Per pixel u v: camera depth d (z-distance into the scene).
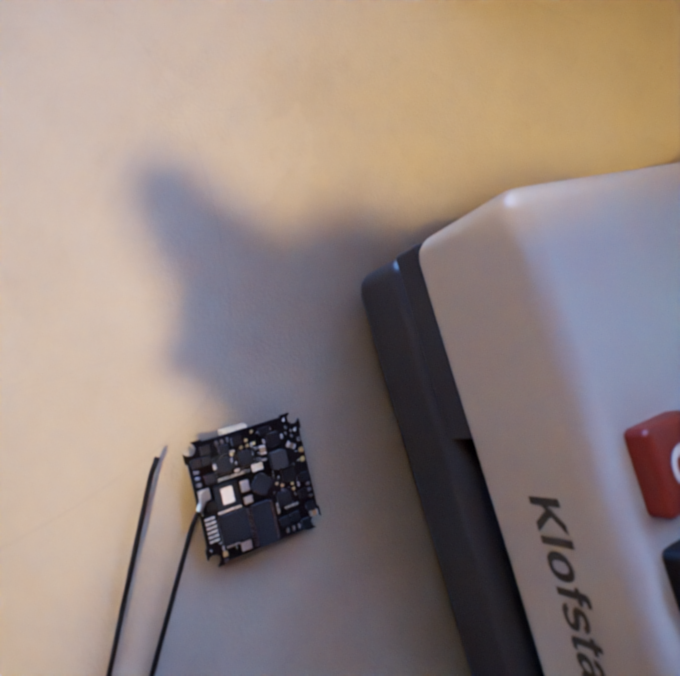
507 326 0.103
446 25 0.187
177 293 0.136
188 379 0.134
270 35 0.159
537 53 0.202
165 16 0.147
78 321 0.127
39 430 0.120
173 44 0.147
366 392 0.152
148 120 0.141
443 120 0.179
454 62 0.185
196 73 0.148
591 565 0.098
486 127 0.186
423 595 0.149
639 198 0.109
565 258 0.098
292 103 0.158
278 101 0.157
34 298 0.124
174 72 0.146
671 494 0.092
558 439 0.098
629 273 0.104
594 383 0.096
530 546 0.112
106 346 0.128
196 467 0.125
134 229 0.135
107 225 0.133
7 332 0.121
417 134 0.174
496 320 0.105
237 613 0.130
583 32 0.215
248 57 0.155
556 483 0.101
